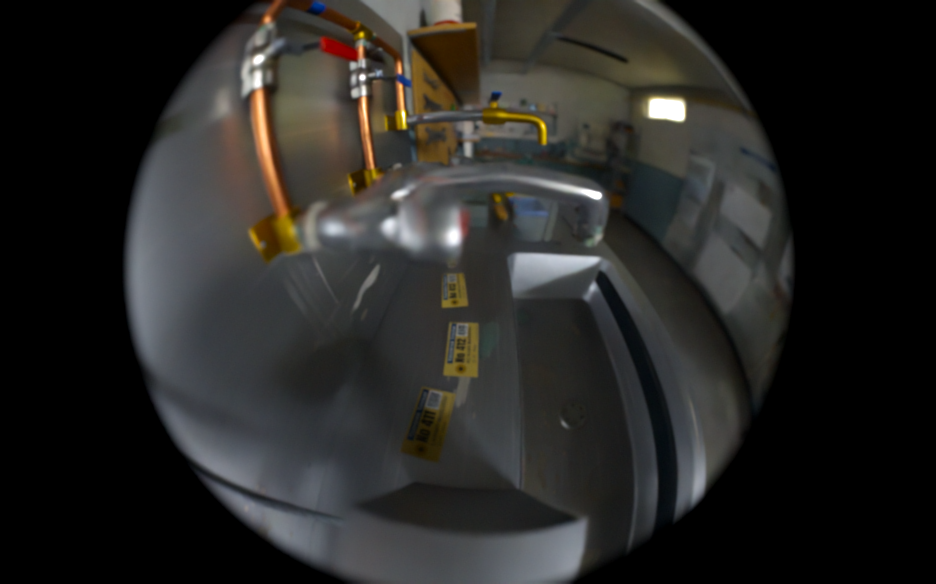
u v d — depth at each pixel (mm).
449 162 209
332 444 154
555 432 273
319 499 82
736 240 657
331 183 186
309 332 163
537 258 497
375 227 95
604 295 449
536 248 512
